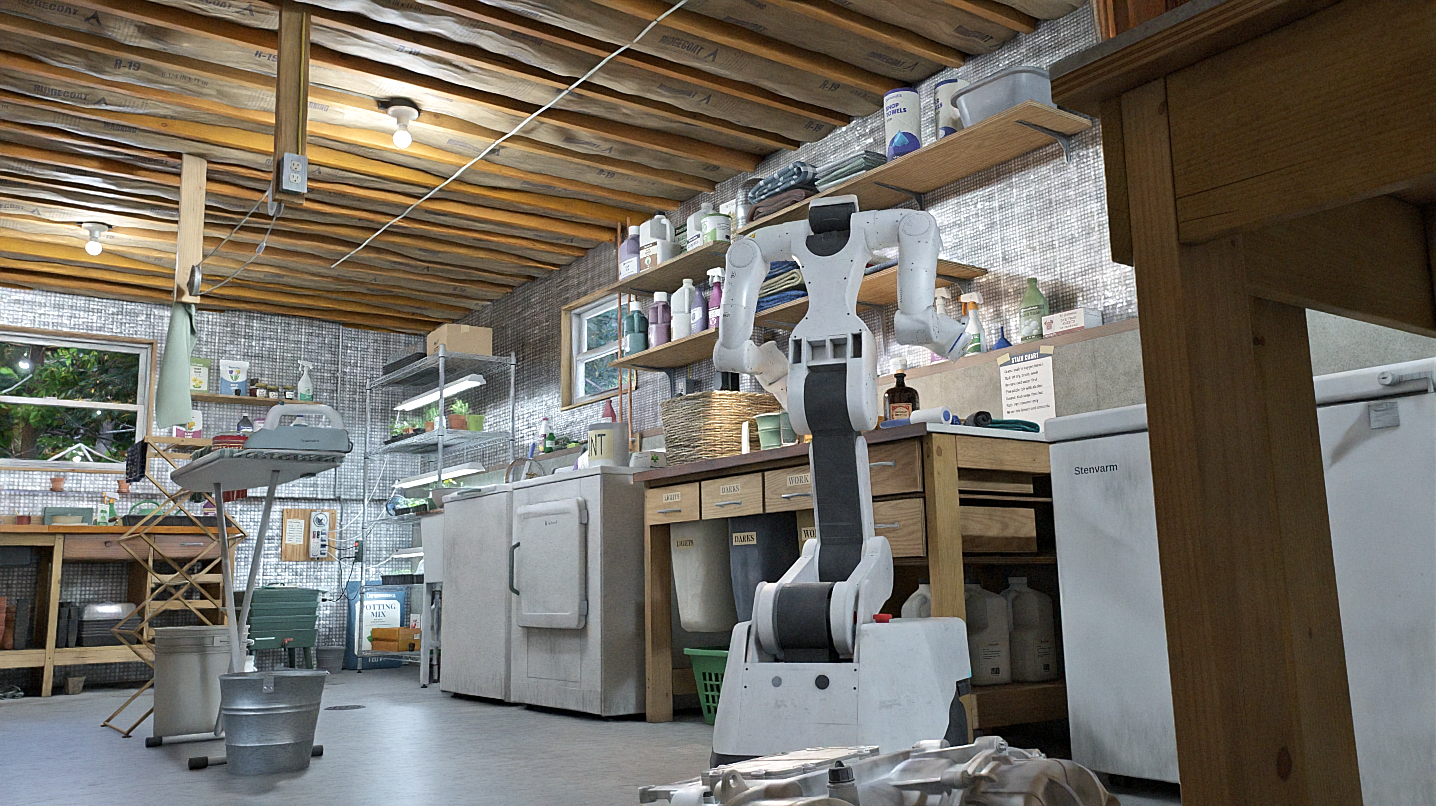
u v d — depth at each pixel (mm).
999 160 3854
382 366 7922
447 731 3881
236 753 3051
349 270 6491
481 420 6547
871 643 2385
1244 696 790
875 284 3988
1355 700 2129
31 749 3716
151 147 4635
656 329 5081
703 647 4059
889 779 1290
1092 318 3463
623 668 4088
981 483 3162
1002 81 3552
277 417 3215
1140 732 2477
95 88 4154
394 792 2709
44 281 6608
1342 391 2186
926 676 2474
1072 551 2654
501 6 3607
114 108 4288
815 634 2426
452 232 5809
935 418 3049
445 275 6649
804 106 4412
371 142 4649
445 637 5176
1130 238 861
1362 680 2121
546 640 4388
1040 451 3250
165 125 4488
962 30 3810
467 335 6552
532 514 4498
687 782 1425
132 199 5255
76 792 2845
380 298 7122
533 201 5403
